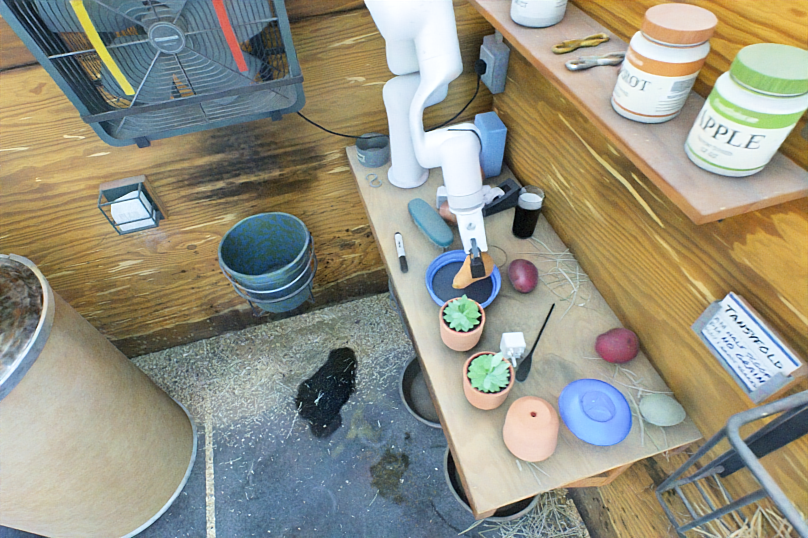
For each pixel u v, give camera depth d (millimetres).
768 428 580
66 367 1129
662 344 910
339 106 1393
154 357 2028
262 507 1615
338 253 1888
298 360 1983
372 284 2110
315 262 1589
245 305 1972
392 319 2093
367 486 1641
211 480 1684
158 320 1890
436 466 1672
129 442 1372
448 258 1154
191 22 974
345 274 2002
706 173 570
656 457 1028
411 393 1847
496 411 912
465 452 865
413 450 1713
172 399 1768
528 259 1158
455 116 1384
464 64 1404
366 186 1373
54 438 1127
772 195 539
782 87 474
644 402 861
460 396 936
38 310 1103
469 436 884
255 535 1561
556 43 808
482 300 1080
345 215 1739
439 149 892
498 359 857
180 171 1409
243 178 1490
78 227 1457
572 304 1062
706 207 532
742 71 494
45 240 1459
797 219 590
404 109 1162
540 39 821
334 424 1792
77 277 1606
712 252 735
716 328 707
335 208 1698
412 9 830
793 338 637
